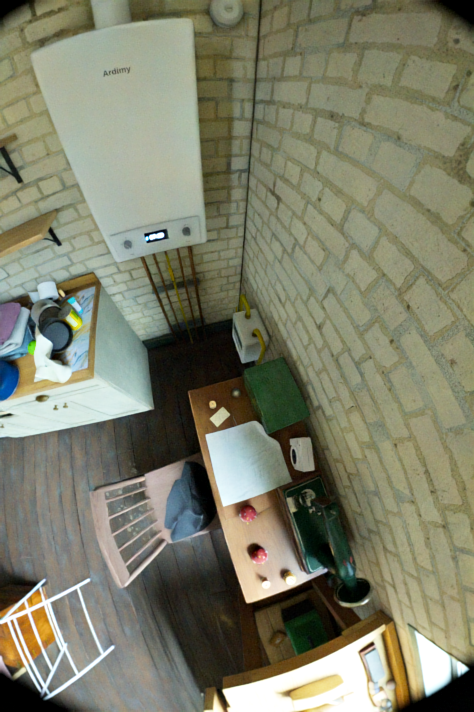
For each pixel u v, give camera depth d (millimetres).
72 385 821
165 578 983
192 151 479
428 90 126
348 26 142
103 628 708
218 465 780
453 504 240
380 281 372
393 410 400
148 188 536
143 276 1163
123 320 1362
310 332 713
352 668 244
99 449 1403
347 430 601
